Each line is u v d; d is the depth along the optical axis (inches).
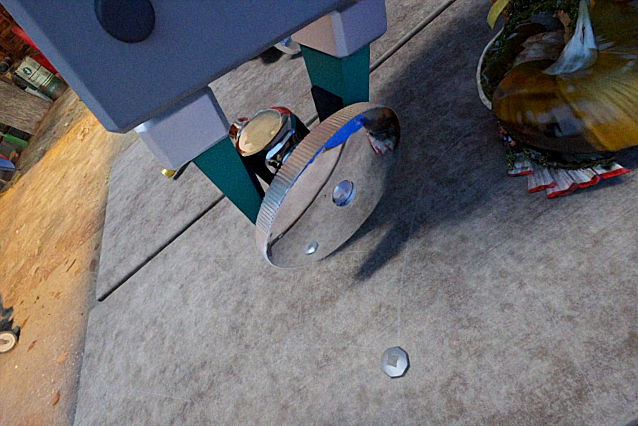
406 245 4.25
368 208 3.69
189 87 1.99
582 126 2.97
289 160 3.22
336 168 3.22
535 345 3.06
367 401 3.58
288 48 8.05
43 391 66.36
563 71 3.26
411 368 3.51
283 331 4.57
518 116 3.29
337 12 2.93
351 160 3.29
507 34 4.02
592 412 2.66
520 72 3.46
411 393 3.40
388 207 4.68
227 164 3.13
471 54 5.30
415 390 3.39
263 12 2.04
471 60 5.24
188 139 2.69
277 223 3.16
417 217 4.36
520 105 3.27
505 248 3.61
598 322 2.91
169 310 6.08
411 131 5.16
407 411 3.34
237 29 2.00
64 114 198.98
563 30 3.99
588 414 2.67
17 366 77.01
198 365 5.07
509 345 3.17
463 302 3.57
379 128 3.40
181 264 6.59
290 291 4.85
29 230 123.67
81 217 102.54
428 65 5.70
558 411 2.77
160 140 2.56
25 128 218.99
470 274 3.67
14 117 218.83
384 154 3.55
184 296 6.05
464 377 3.23
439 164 4.59
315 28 3.22
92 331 7.06
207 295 5.74
